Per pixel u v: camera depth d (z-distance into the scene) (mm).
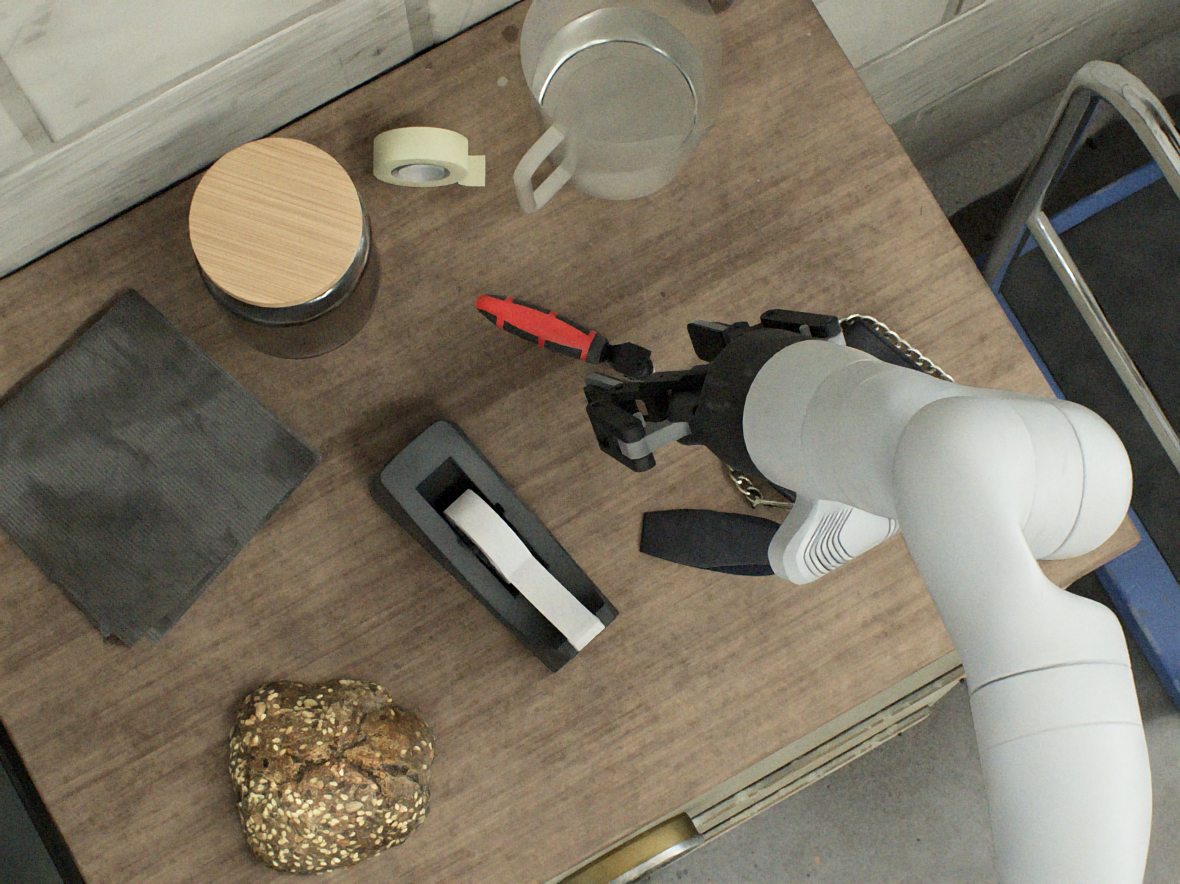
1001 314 1562
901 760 2496
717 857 2479
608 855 1690
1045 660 1104
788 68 1594
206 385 1548
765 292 1566
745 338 1330
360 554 1536
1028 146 2618
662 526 1533
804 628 1526
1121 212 2428
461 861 1500
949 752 2498
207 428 1544
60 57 1342
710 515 1532
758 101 1590
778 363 1288
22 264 1577
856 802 2489
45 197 1501
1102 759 1091
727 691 1519
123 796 1509
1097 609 1121
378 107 1591
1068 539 1151
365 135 1587
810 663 1522
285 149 1457
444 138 1534
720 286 1567
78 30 1325
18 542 1531
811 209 1576
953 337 1560
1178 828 2482
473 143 1586
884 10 2044
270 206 1450
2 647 1526
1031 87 2537
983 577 1119
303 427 1551
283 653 1525
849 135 1585
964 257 1570
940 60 2266
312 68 1538
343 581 1533
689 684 1520
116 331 1554
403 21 1546
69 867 1986
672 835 1702
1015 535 1112
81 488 1538
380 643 1525
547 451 1548
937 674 1850
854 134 1585
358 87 1605
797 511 1313
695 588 1531
